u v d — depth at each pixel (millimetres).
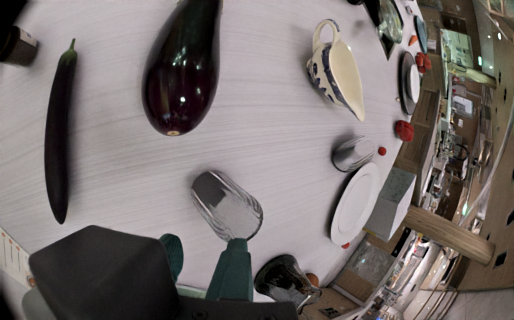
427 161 1635
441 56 1847
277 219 414
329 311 1823
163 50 130
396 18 459
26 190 70
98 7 80
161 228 264
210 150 283
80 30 80
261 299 486
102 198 191
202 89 153
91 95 143
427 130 1648
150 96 135
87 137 157
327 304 2069
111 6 97
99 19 96
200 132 265
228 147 299
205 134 270
